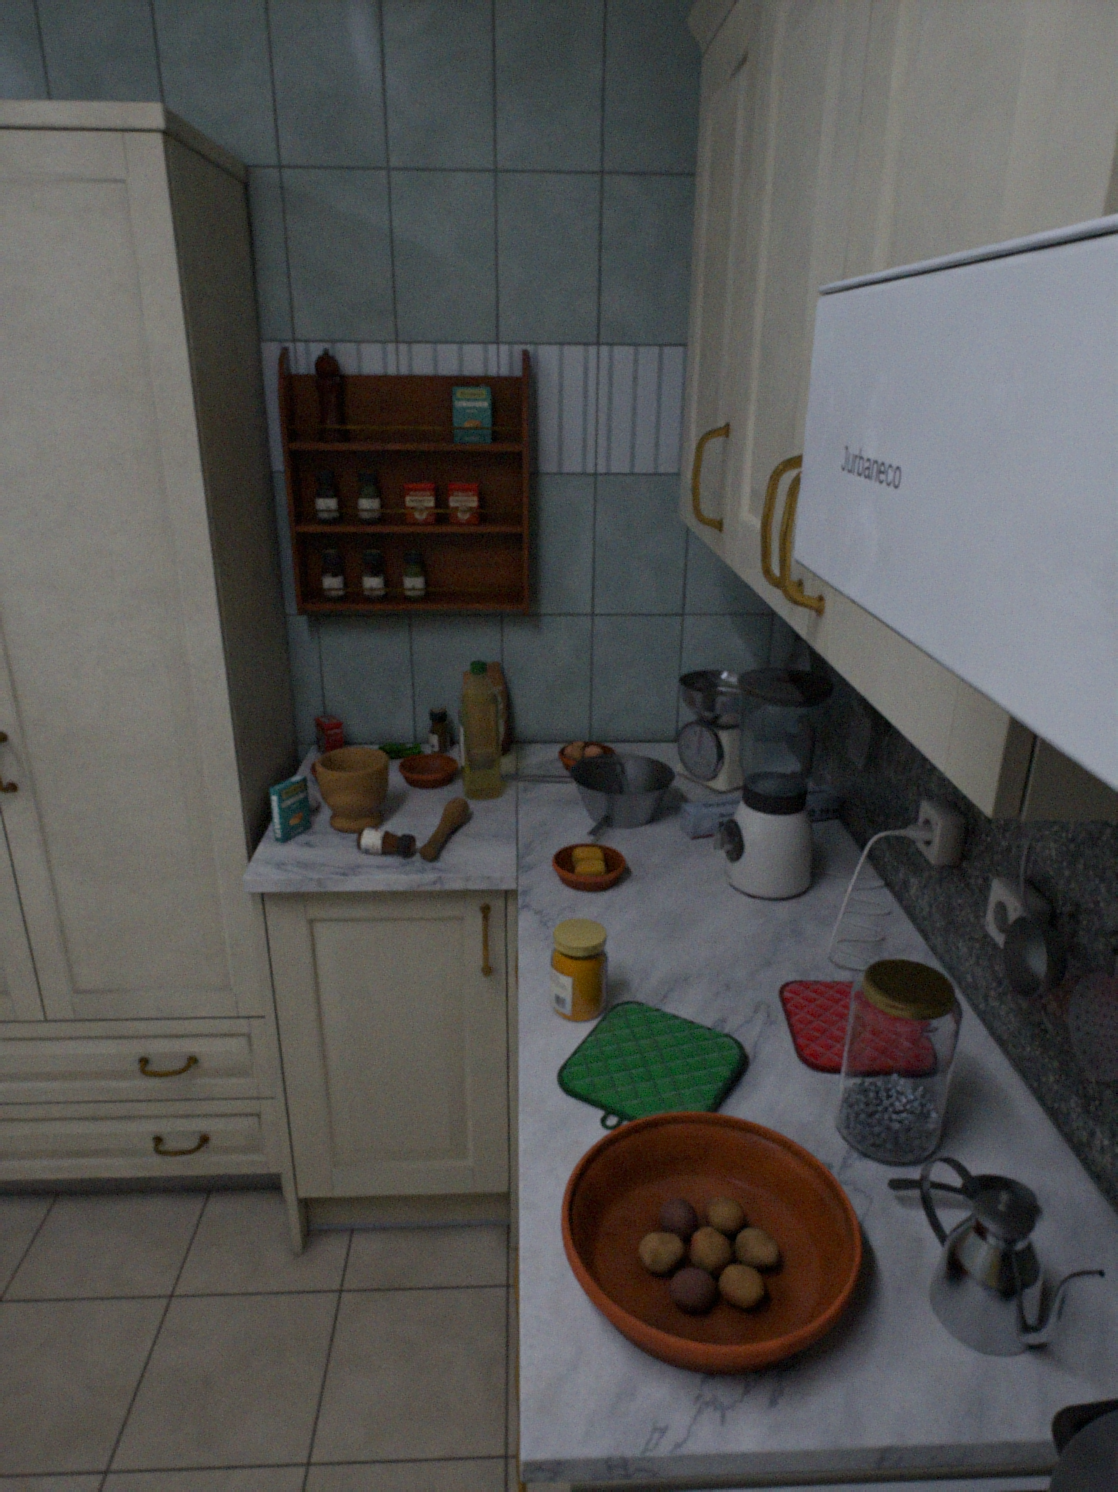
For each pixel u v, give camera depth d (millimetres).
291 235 1877
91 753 1747
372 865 1716
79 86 1777
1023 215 570
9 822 1786
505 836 1825
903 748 1594
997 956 1284
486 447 1951
